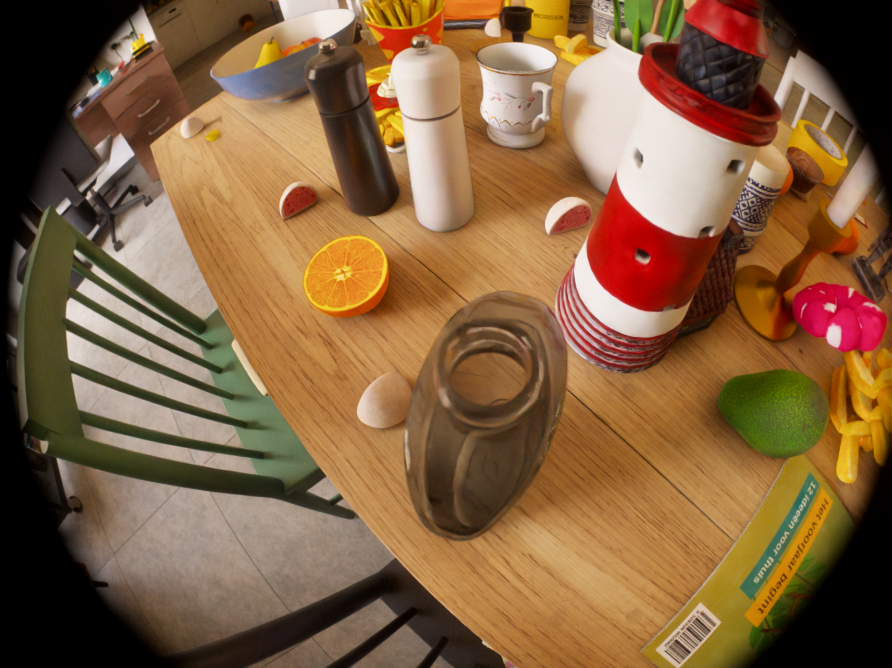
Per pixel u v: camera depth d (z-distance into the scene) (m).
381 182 0.349
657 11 0.698
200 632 0.739
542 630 0.205
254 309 0.340
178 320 0.622
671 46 0.139
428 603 0.454
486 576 0.228
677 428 0.262
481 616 0.214
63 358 0.262
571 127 0.312
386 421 0.267
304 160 0.437
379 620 0.793
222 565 0.858
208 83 2.410
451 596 0.222
